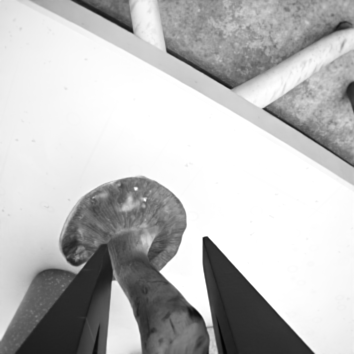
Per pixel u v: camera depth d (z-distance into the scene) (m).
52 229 0.254
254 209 0.224
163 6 0.926
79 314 0.090
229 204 0.224
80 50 0.176
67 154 0.215
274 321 0.086
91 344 0.093
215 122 0.193
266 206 0.222
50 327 0.087
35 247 0.269
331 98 1.021
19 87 0.191
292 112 1.062
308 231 0.230
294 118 1.072
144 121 0.197
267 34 0.939
